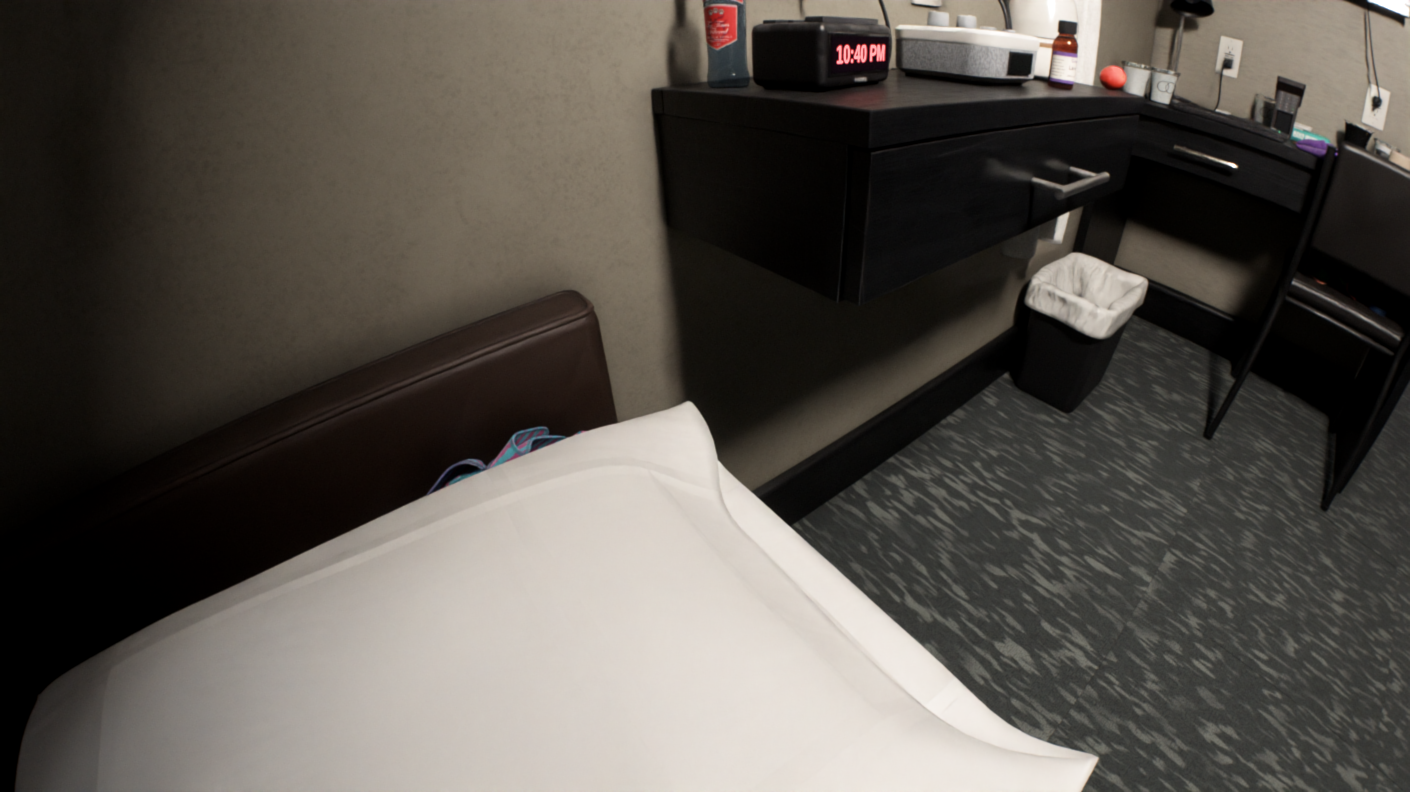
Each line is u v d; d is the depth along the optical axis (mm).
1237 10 952
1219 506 943
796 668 268
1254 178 888
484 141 443
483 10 386
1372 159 575
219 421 403
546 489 377
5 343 249
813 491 1043
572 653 257
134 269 310
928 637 831
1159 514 959
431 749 211
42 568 274
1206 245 1343
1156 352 1447
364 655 244
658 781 208
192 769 183
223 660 238
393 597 278
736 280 696
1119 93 585
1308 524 841
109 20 218
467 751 213
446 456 487
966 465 1146
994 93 429
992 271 1124
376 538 336
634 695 240
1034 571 904
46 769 158
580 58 454
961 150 393
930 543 988
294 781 188
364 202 407
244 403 412
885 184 358
